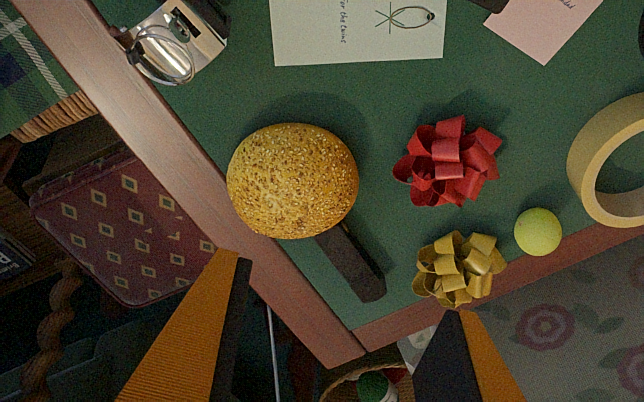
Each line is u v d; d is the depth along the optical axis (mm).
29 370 768
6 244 877
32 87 466
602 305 642
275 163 315
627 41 360
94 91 301
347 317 438
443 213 403
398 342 804
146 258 872
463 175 348
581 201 395
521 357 613
